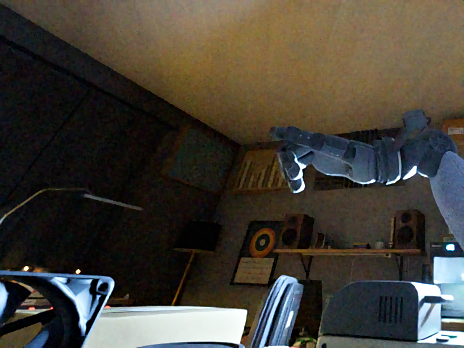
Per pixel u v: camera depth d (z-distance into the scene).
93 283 0.227
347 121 2.801
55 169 1.863
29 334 0.303
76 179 1.930
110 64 2.186
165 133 2.510
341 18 1.751
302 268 2.402
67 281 0.213
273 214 2.740
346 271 2.299
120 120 2.190
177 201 2.592
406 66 2.101
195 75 2.266
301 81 2.289
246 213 2.823
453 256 1.810
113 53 2.081
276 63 2.117
